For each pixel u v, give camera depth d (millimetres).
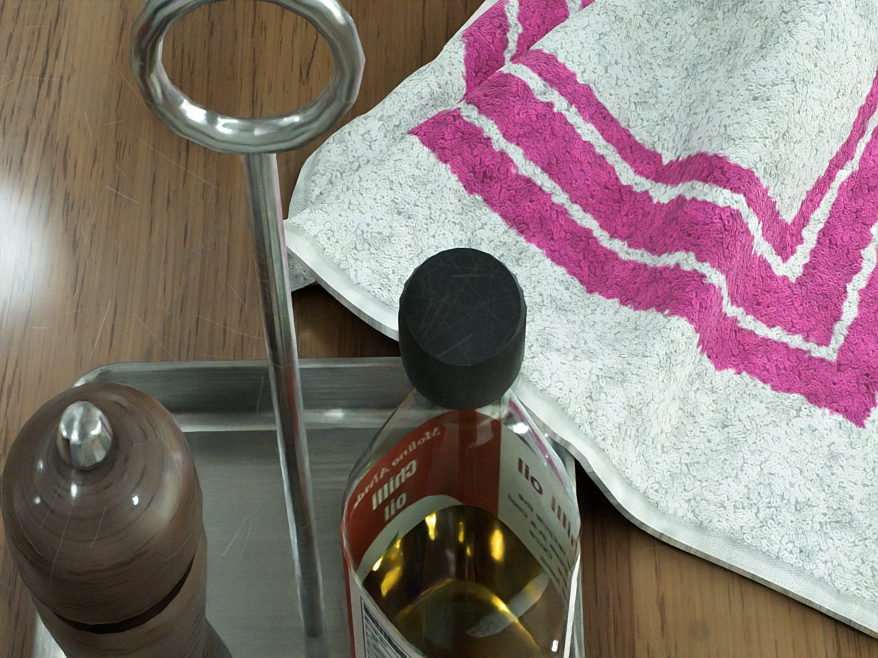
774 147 629
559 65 658
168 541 446
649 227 642
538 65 658
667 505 607
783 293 645
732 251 624
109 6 710
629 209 648
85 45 702
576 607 566
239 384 612
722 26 661
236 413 621
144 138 682
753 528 604
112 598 446
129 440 445
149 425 451
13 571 601
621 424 598
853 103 649
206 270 655
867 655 589
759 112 628
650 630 593
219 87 693
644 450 609
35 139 681
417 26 707
